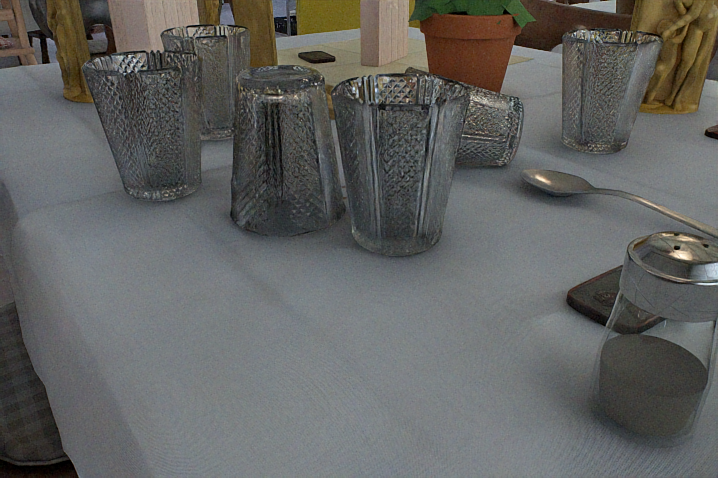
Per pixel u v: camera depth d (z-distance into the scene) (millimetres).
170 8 718
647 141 604
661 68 671
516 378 287
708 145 591
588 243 409
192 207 465
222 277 372
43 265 403
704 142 599
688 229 428
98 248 407
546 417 264
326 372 292
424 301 347
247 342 313
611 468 239
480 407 270
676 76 678
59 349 408
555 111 704
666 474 237
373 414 267
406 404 272
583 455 245
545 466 240
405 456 245
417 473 238
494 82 728
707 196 479
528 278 369
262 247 407
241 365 297
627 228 430
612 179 515
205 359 301
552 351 305
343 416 266
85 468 464
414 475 237
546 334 318
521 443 251
